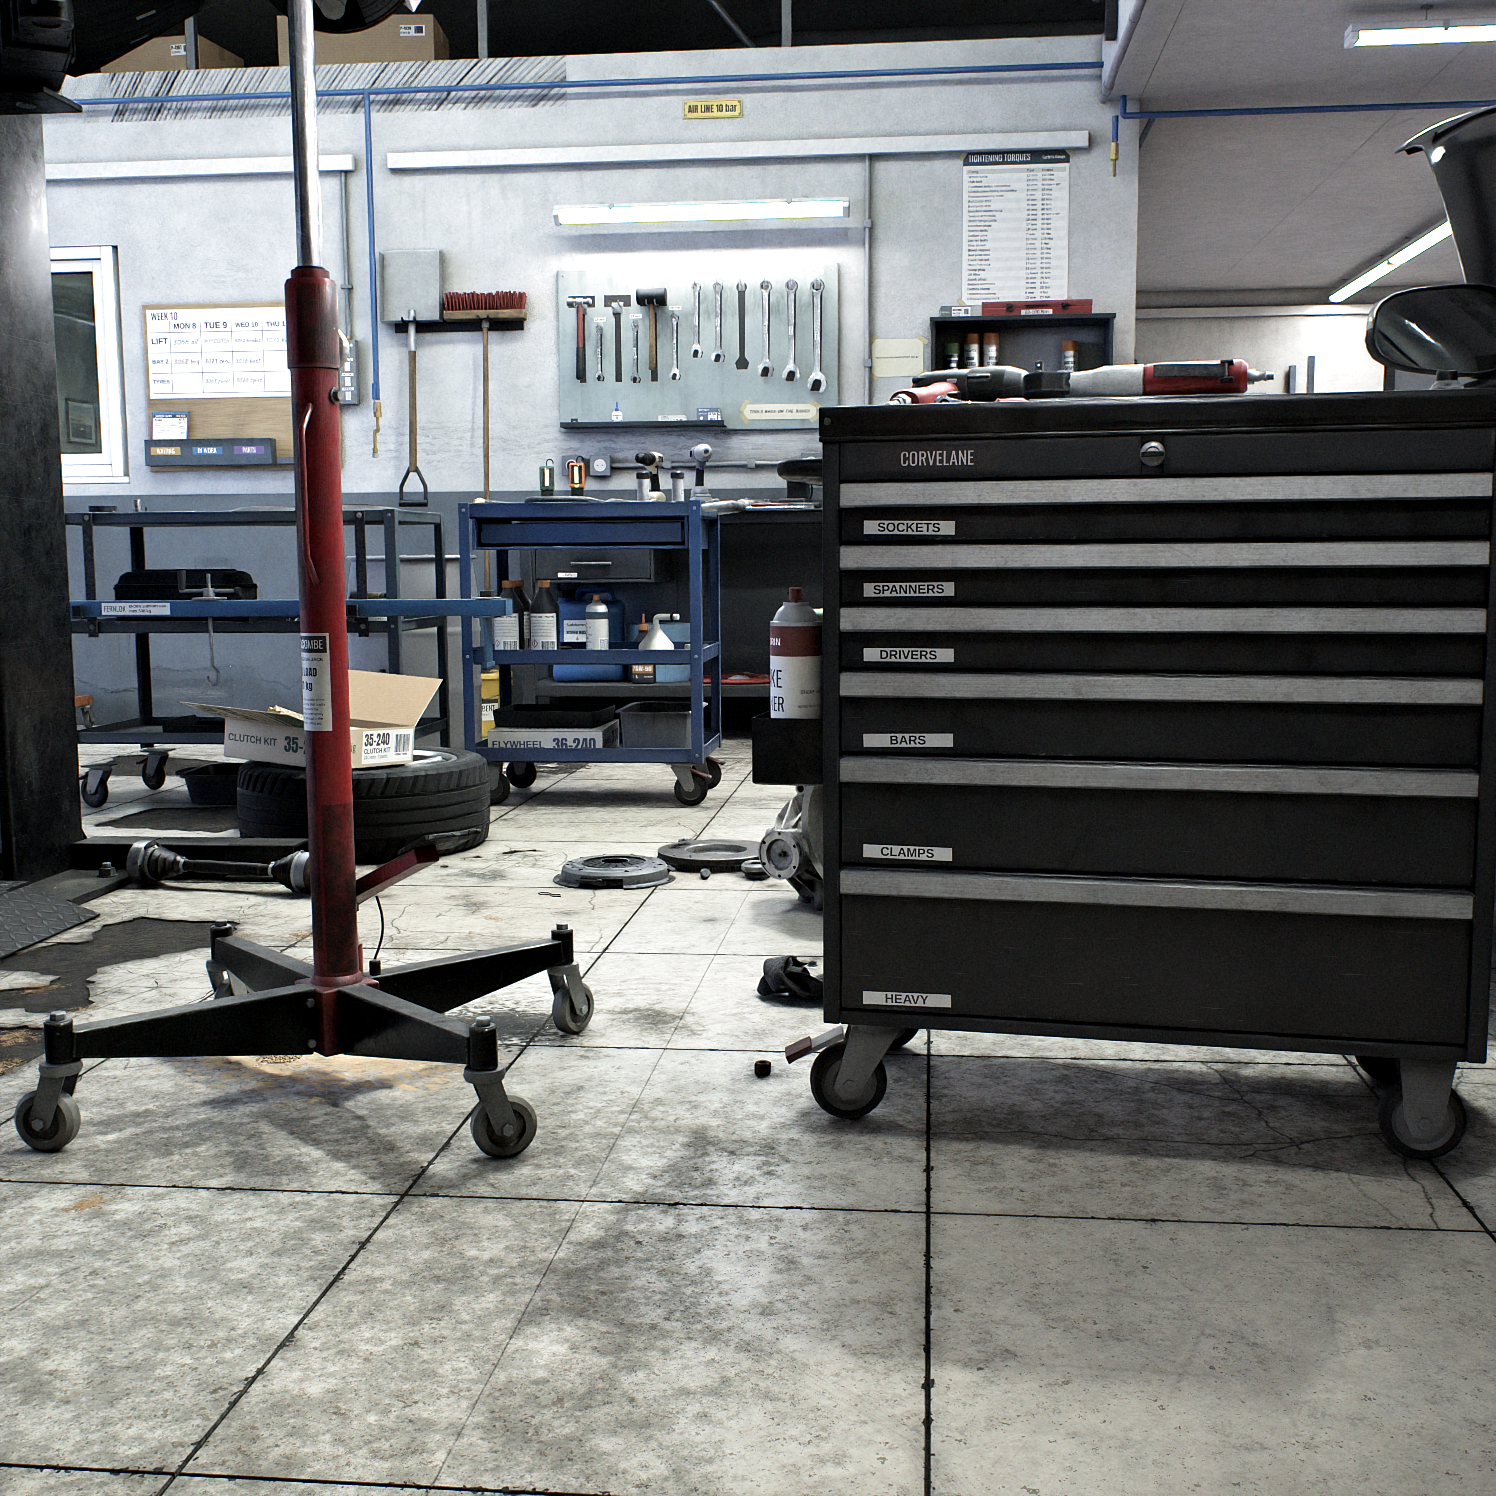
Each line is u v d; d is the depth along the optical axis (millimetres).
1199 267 10674
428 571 6014
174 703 7422
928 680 2024
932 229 6839
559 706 5280
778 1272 1735
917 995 2105
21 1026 2672
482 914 3477
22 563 3688
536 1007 2759
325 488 2224
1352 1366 1527
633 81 6821
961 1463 1369
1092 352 6833
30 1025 2673
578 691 6682
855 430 2034
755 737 2134
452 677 6091
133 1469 1368
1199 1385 1494
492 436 7132
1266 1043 2013
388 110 7010
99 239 7205
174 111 7104
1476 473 1852
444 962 2429
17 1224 1874
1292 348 11602
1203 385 1974
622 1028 2633
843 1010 2137
